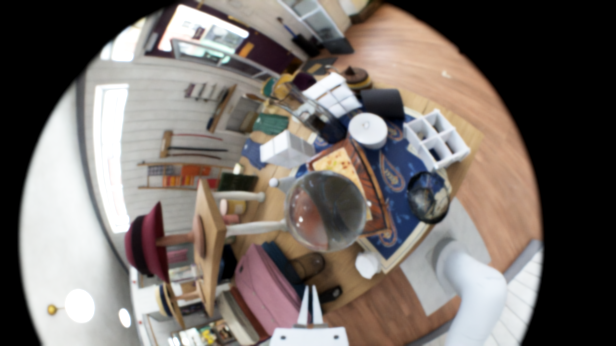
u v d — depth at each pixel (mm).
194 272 564
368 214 201
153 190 1331
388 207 228
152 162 1033
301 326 126
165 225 1905
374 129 167
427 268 231
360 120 180
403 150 163
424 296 229
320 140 312
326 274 371
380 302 853
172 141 1036
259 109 1287
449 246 139
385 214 195
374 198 188
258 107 1306
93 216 513
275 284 378
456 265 94
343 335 94
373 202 191
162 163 1093
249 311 576
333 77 122
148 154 903
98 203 569
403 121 127
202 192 328
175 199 1732
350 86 140
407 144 149
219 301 646
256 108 1309
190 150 1327
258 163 514
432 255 213
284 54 521
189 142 1222
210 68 434
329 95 190
